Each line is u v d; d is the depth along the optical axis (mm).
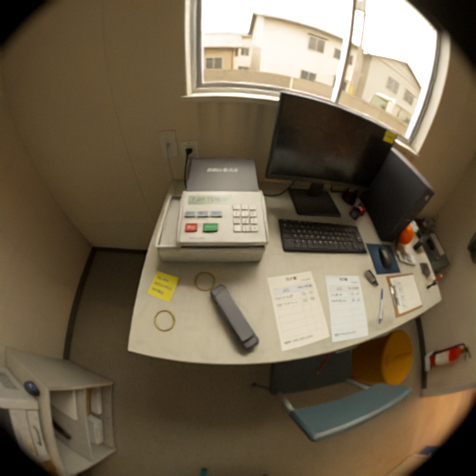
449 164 411
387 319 378
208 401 720
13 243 427
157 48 296
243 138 597
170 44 292
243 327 367
